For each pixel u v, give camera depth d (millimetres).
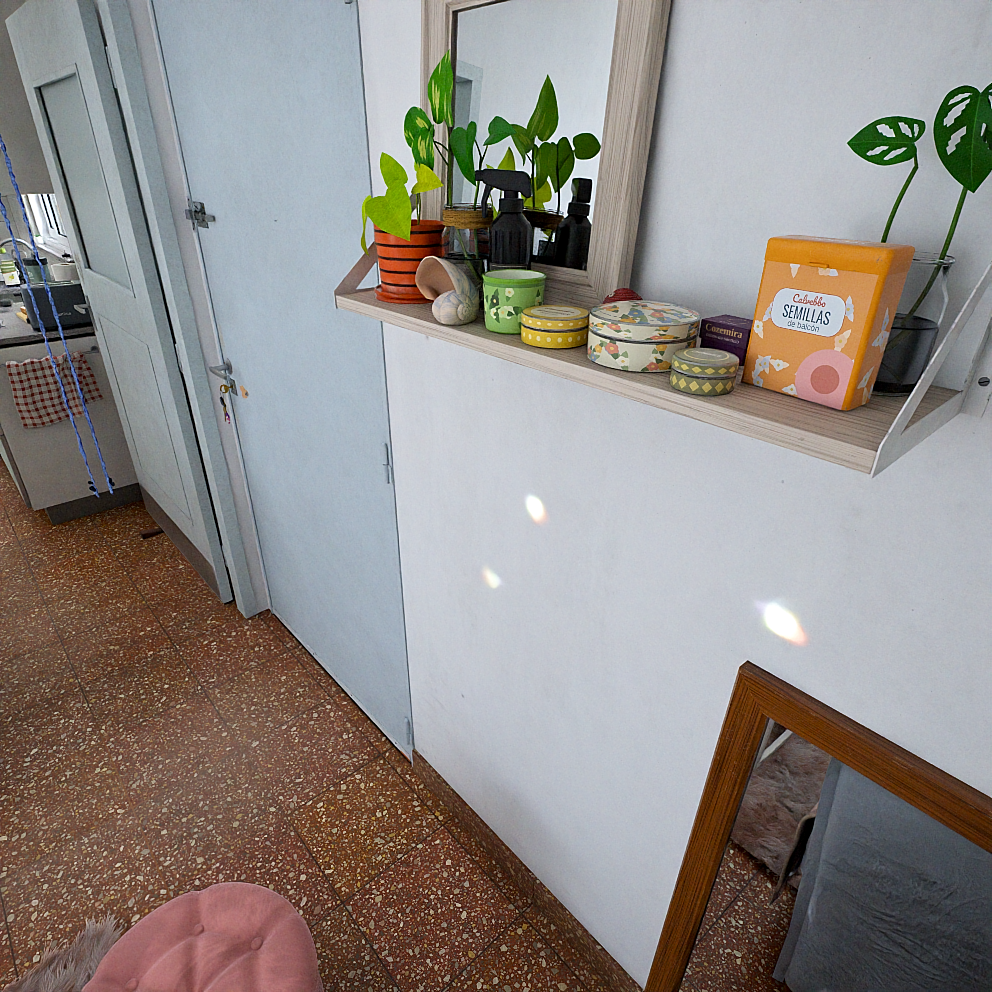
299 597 2177
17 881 1562
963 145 449
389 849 1641
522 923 1484
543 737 1279
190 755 1895
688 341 605
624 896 1237
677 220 720
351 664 1993
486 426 1102
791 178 618
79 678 2171
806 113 592
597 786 1189
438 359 1147
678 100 677
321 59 1127
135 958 1049
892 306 492
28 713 2033
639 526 908
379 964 1406
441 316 769
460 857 1624
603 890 1288
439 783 1730
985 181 512
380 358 1287
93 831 1679
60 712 2038
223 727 1989
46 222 3864
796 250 510
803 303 518
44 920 1482
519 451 1056
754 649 824
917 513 627
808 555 727
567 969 1400
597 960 1373
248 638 2359
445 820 1714
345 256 1272
